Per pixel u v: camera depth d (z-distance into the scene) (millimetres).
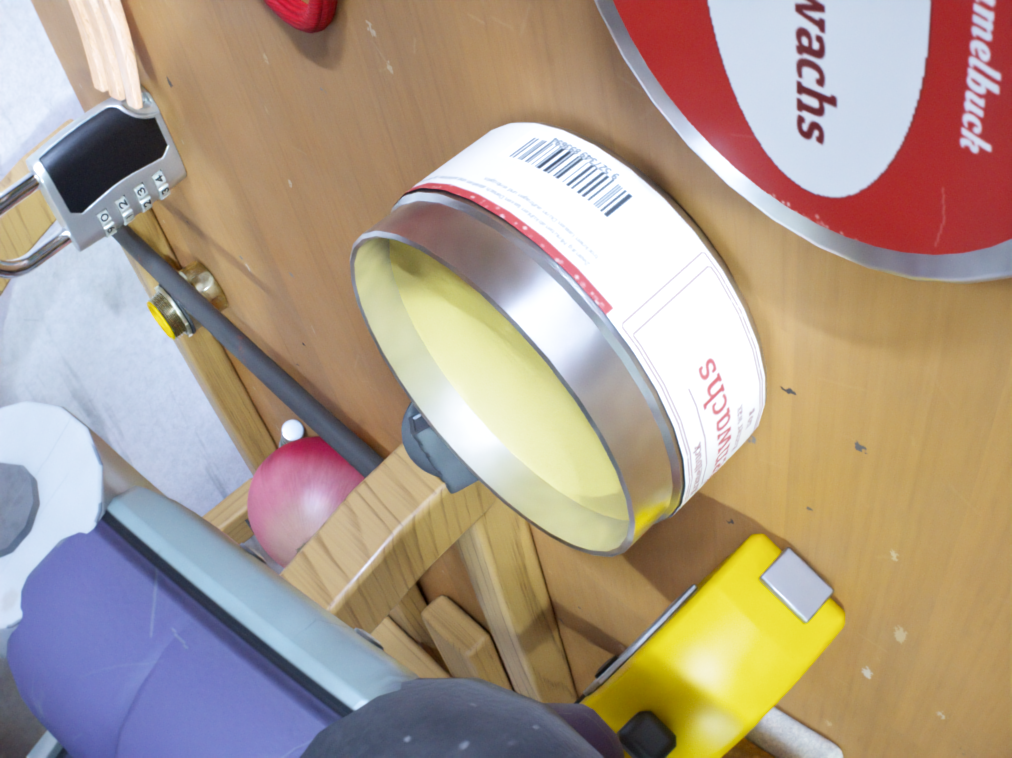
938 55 112
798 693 292
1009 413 156
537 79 204
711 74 145
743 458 233
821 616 233
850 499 208
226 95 353
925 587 205
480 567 385
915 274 138
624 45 157
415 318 249
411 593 622
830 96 130
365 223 325
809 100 134
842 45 123
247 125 355
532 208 189
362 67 260
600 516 233
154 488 72
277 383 413
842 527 217
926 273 136
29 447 65
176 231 552
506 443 254
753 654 229
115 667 54
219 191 435
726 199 182
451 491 299
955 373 161
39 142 567
